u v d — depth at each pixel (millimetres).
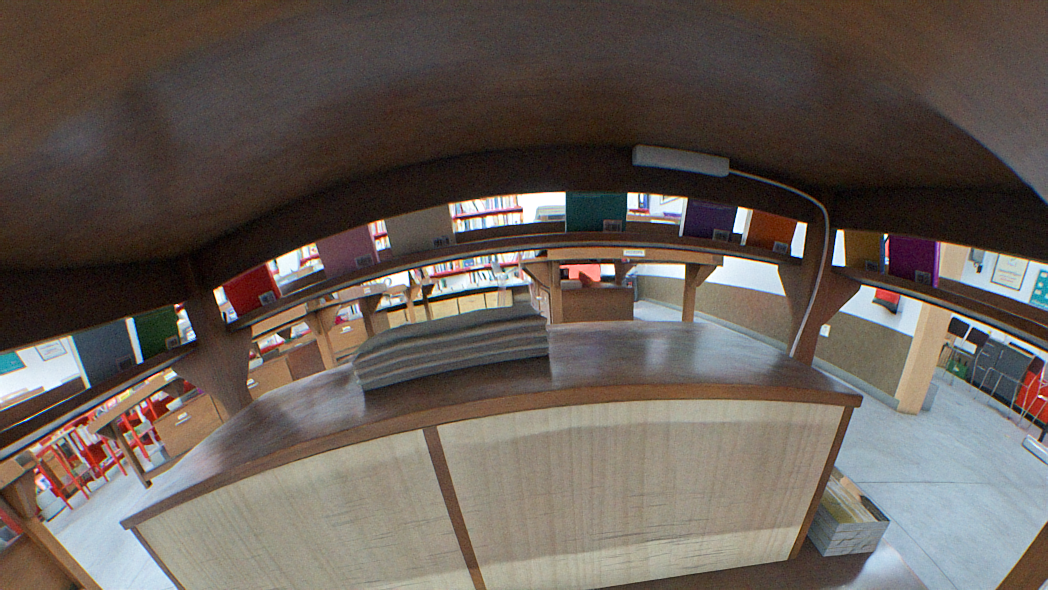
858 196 415
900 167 252
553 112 275
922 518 943
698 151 414
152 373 404
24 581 445
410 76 142
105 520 1372
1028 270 1984
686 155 422
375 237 3725
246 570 414
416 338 410
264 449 324
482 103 226
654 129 335
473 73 161
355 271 524
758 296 2665
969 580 752
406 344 396
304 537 406
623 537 519
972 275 2843
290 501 365
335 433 322
